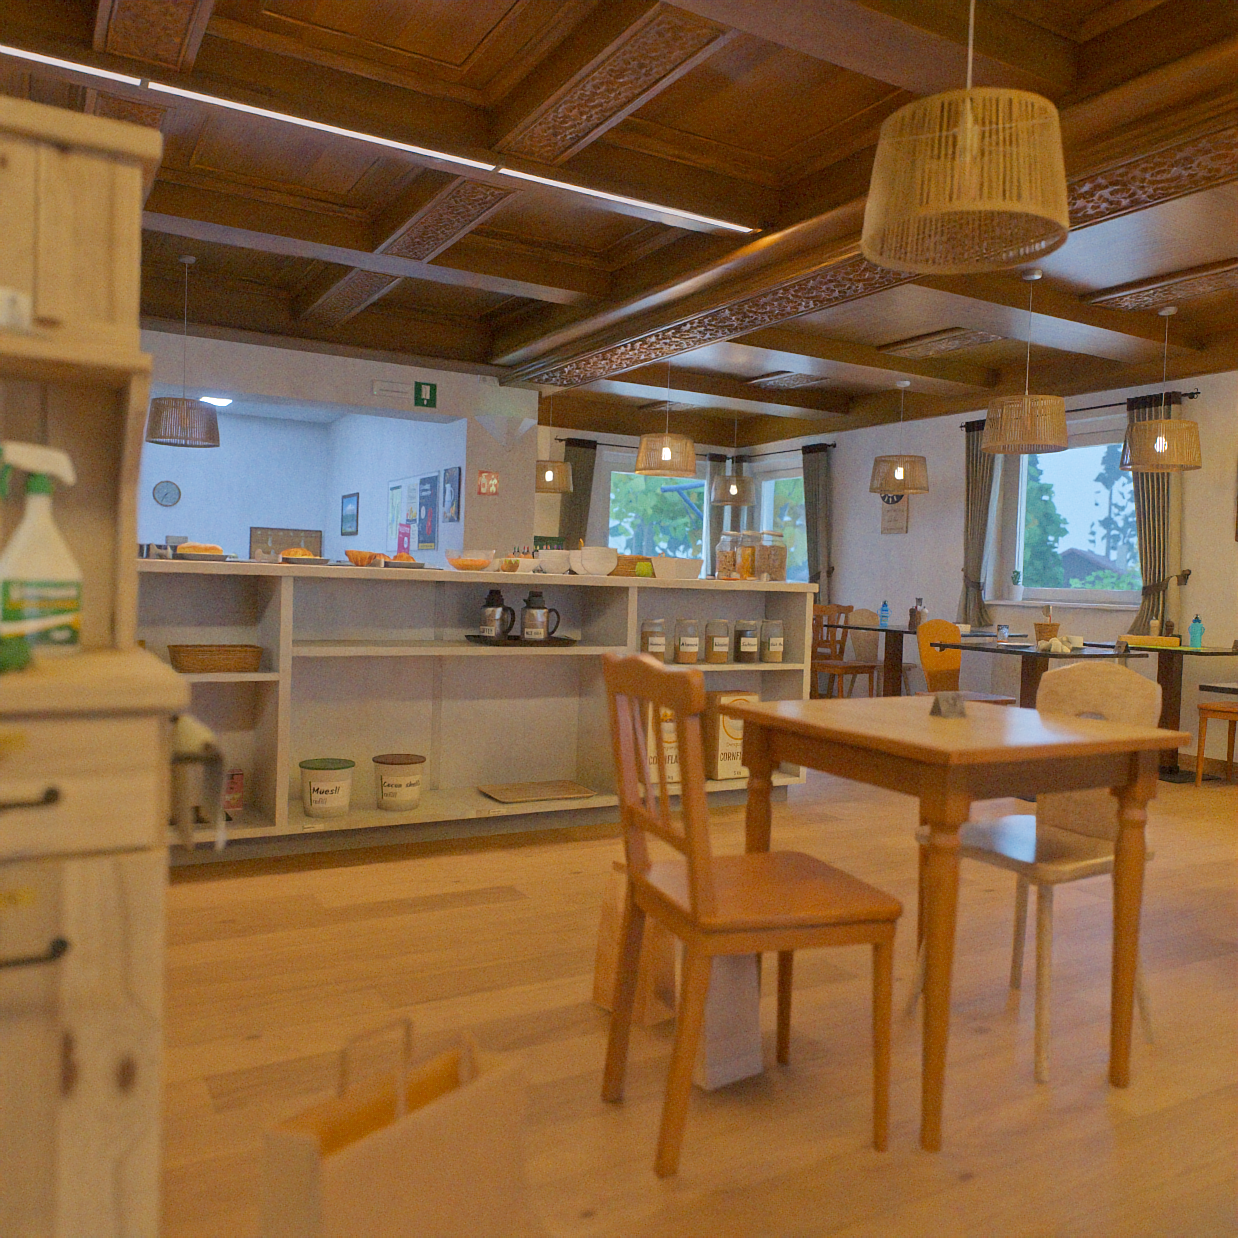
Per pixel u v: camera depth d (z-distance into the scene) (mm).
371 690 4232
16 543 1320
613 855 3891
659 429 10070
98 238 1521
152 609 3815
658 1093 2093
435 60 3804
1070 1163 1887
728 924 1782
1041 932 2251
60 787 1090
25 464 1323
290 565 3628
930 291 5292
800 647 4963
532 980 2658
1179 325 6258
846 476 9178
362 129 3871
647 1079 2150
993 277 5455
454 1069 1388
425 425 9014
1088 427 7221
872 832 4401
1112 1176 1849
